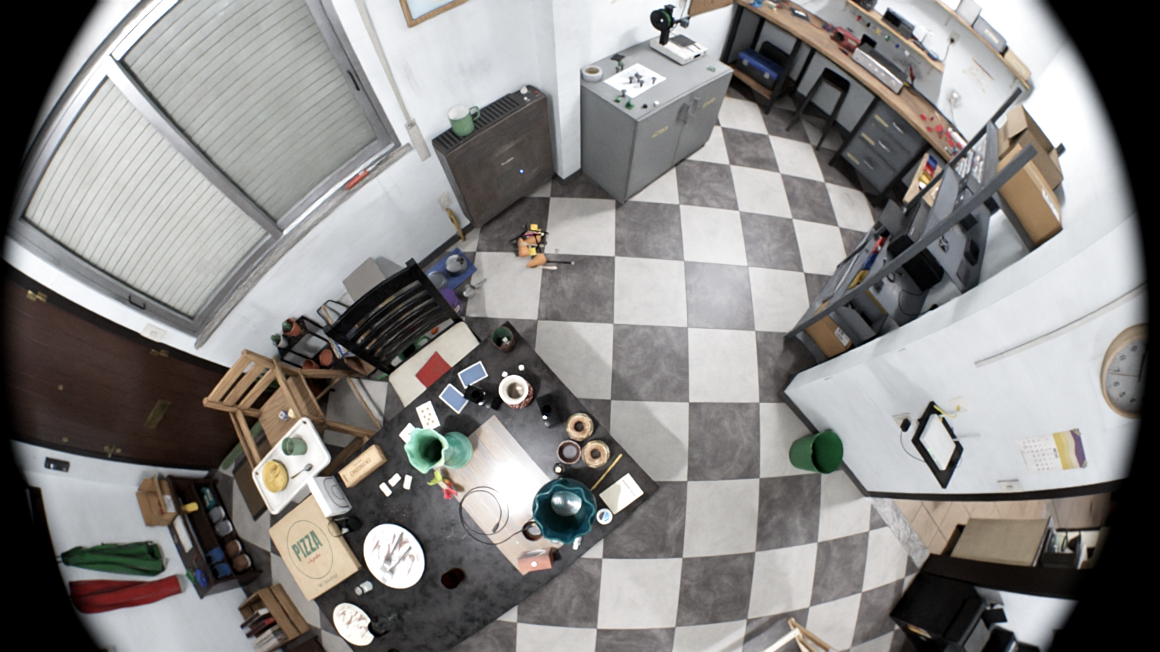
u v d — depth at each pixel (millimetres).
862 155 2218
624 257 2298
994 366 682
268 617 1469
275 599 1490
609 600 1683
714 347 2110
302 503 1126
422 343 2152
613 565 1749
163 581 893
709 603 1649
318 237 1514
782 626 1557
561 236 2353
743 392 2023
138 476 1182
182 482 1496
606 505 1179
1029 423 586
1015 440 659
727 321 2158
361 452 1238
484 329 2172
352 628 1002
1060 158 517
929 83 1646
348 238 1669
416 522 1161
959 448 924
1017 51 781
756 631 1563
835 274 2139
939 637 971
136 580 759
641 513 1836
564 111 1875
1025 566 717
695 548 1761
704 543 1767
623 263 2286
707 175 2503
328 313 1923
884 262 1386
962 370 816
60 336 506
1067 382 413
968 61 1218
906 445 1246
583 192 2459
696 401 2017
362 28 935
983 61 1102
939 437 919
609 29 1723
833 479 1831
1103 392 263
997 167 668
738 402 2007
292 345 1680
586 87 1798
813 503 1795
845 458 1764
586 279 2256
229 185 982
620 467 1219
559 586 1716
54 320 460
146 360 1005
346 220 1579
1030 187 513
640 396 2035
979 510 1606
